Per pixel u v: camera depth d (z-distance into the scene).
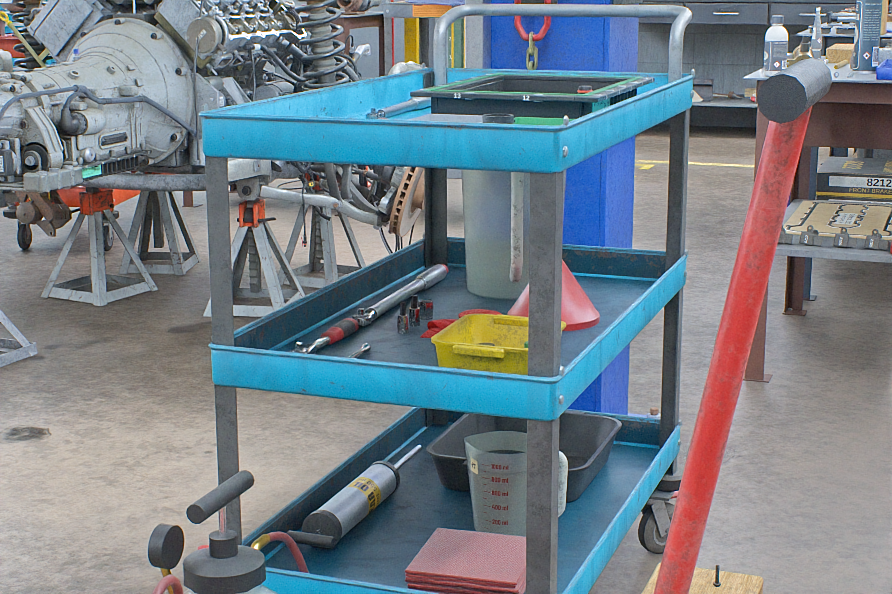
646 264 2.651
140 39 4.280
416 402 1.915
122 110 4.147
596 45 2.988
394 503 2.448
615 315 2.395
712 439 1.029
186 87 4.322
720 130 9.430
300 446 3.348
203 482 3.119
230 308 1.988
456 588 2.070
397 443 2.709
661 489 2.689
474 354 2.014
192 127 4.366
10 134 3.790
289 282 4.766
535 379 1.845
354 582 2.008
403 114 2.433
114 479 3.139
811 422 3.509
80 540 2.810
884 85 3.599
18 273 5.201
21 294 4.875
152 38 4.292
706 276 5.118
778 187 0.975
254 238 4.603
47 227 4.667
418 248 2.733
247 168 4.320
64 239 5.829
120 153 4.149
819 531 2.843
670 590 1.065
